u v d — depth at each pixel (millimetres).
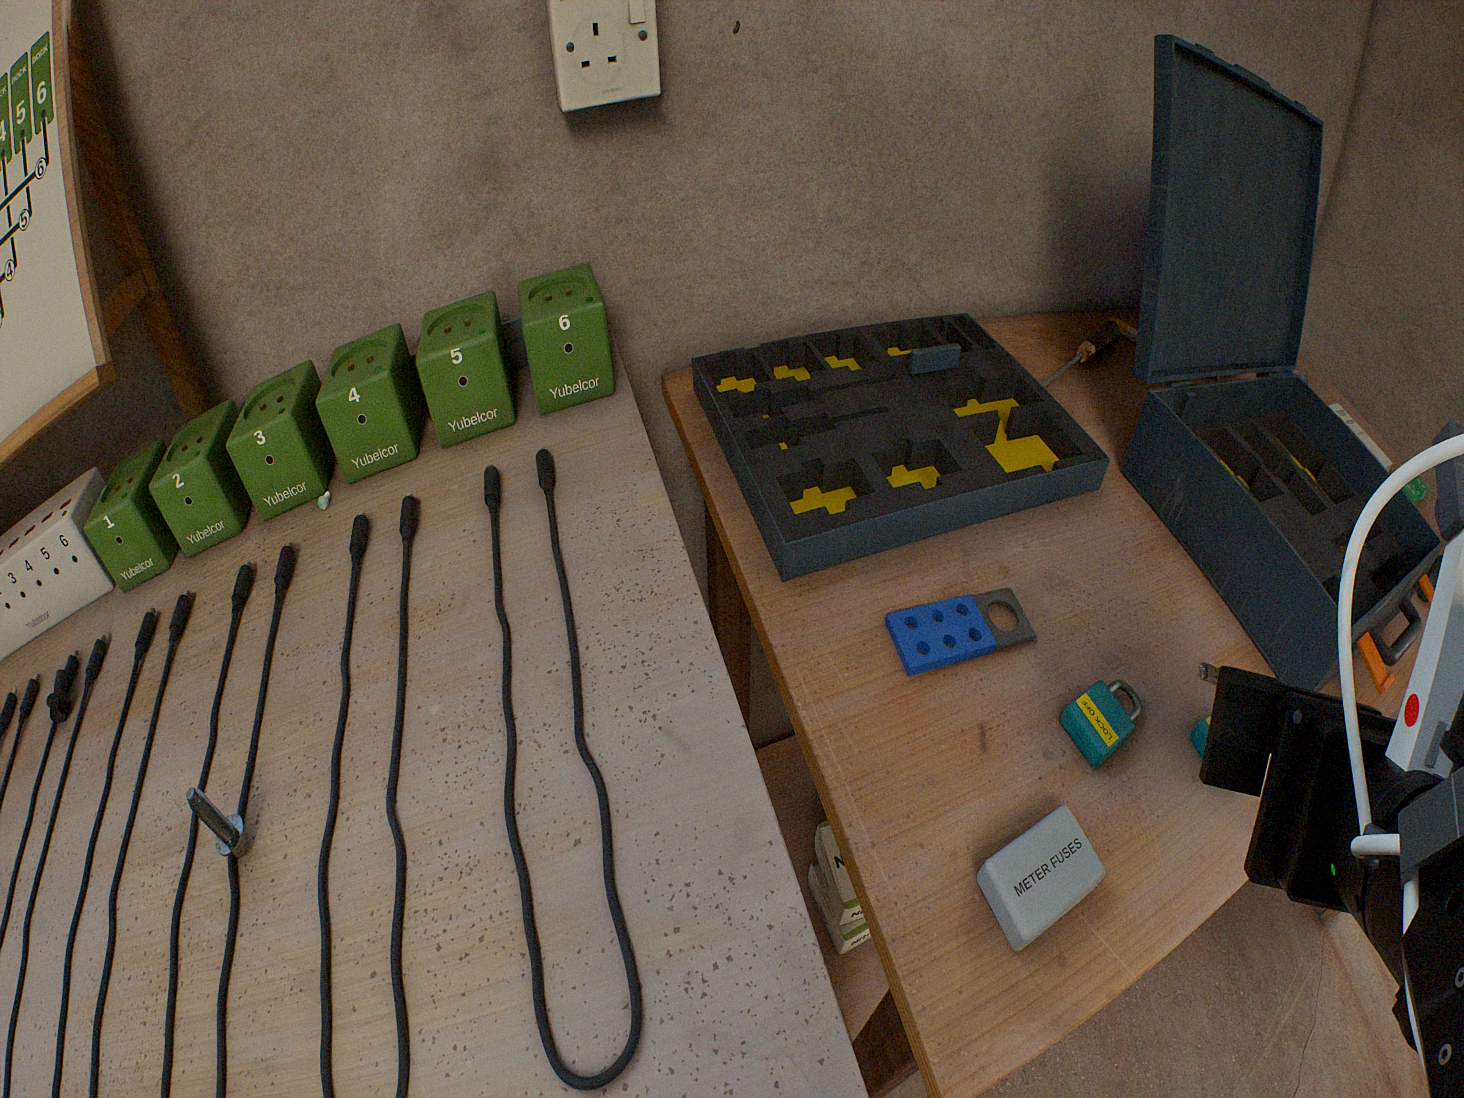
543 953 254
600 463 439
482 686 334
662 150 485
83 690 351
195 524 408
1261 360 512
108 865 271
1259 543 377
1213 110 358
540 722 320
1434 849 87
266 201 384
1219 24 462
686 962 251
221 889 267
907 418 511
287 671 348
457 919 262
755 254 576
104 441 424
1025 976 291
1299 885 183
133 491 373
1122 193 620
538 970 246
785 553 433
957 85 503
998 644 404
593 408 482
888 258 618
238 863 276
